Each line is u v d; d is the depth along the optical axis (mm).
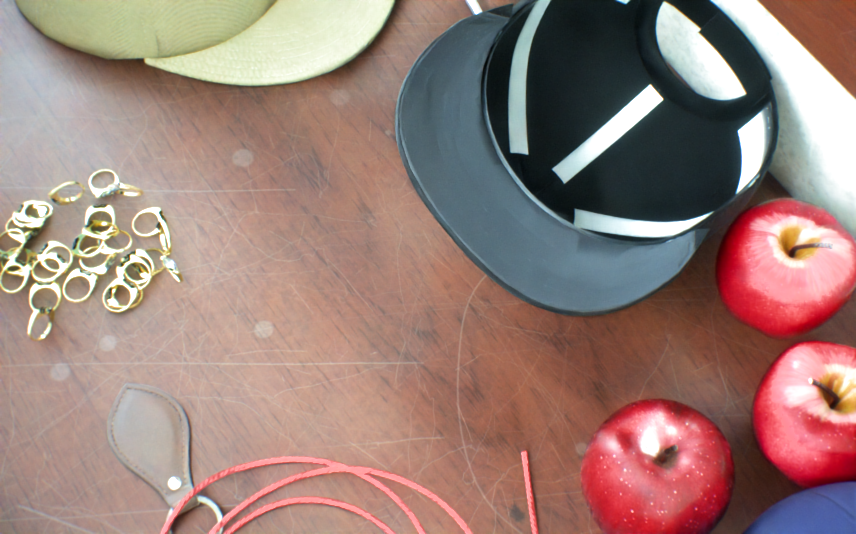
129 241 830
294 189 851
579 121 861
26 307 805
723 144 827
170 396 775
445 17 925
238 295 812
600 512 690
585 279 675
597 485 686
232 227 836
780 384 717
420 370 790
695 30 879
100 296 810
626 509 674
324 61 893
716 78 884
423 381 786
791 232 768
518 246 668
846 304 818
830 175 826
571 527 743
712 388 788
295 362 790
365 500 749
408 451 764
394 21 922
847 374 720
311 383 784
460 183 670
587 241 695
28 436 764
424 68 682
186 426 766
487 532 741
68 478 751
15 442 762
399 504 745
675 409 695
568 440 769
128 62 899
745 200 757
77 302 806
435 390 783
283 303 810
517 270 652
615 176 855
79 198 845
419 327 804
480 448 766
